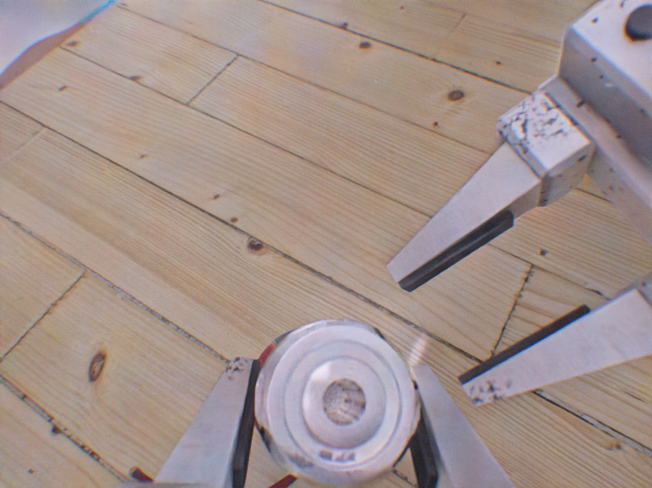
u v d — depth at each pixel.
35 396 0.263
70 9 0.429
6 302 0.293
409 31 0.410
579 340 0.082
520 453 0.236
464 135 0.346
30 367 0.271
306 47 0.406
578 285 0.281
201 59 0.404
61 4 0.420
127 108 0.378
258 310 0.283
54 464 0.244
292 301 0.285
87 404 0.259
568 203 0.311
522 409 0.247
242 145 0.351
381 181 0.328
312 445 0.081
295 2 0.440
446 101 0.365
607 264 0.287
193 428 0.083
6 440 0.251
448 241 0.097
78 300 0.292
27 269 0.305
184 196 0.329
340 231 0.308
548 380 0.084
